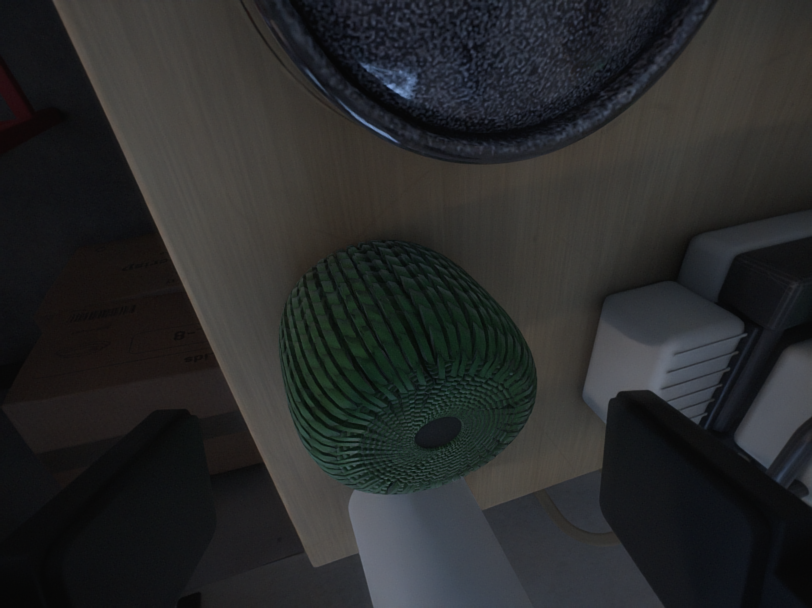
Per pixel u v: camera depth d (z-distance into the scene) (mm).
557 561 599
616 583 572
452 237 176
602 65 82
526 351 126
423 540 186
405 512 198
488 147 84
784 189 221
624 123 171
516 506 670
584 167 177
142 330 670
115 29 110
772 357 209
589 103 90
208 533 89
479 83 76
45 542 52
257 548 640
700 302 203
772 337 191
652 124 175
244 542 649
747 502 56
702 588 63
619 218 198
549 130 88
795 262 181
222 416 651
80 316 709
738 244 197
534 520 650
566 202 184
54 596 52
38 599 51
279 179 143
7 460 808
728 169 202
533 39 71
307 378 117
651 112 172
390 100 77
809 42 177
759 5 161
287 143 138
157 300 747
